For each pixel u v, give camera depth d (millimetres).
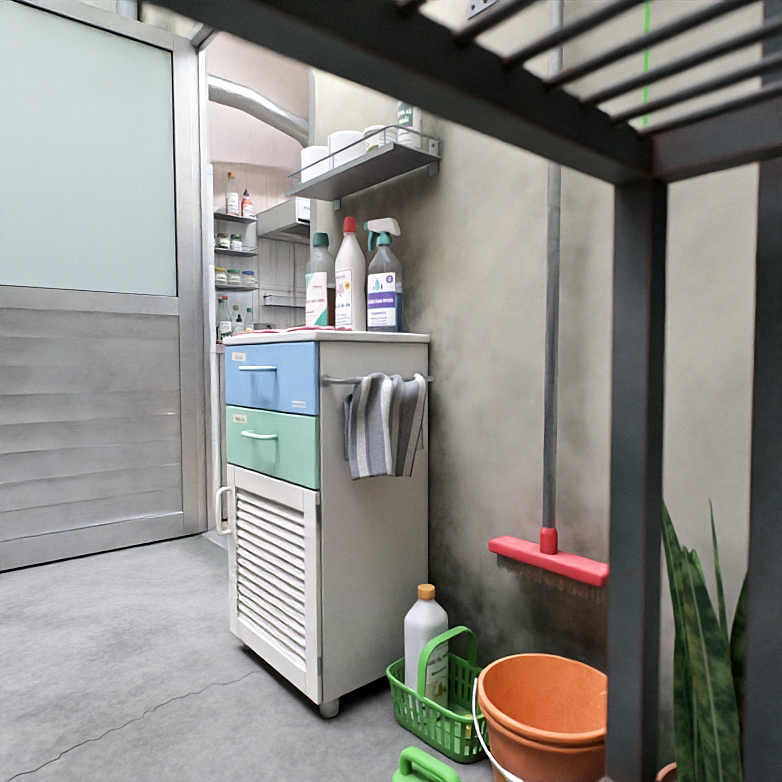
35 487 2090
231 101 2860
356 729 1161
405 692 1140
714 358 863
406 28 227
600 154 325
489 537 1218
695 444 888
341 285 1440
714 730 709
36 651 1480
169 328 2367
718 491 865
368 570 1234
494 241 1180
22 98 2027
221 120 3238
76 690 1304
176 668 1396
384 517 1258
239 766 1057
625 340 381
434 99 256
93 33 2159
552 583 1099
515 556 1071
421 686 1102
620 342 384
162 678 1352
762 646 365
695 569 663
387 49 221
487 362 1206
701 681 709
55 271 2109
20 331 2044
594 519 1026
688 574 673
